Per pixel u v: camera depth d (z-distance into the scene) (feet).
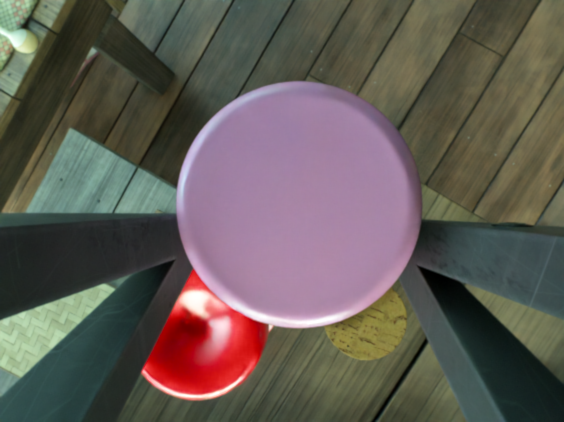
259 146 0.236
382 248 0.230
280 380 0.919
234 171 0.238
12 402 0.185
